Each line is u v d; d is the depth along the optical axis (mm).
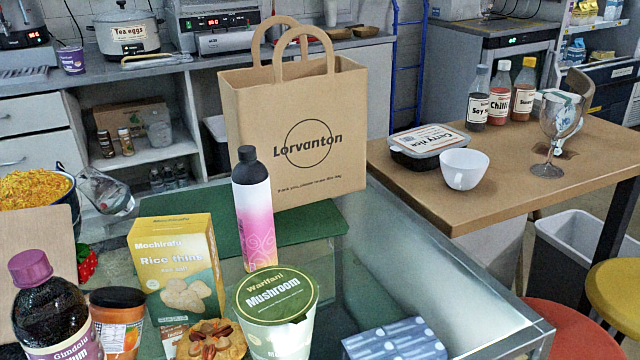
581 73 1729
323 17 2670
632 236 2238
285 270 555
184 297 601
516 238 1565
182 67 1968
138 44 1981
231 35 2041
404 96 3189
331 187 893
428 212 867
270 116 771
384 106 2516
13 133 1806
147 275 578
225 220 842
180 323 622
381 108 2513
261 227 656
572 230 1658
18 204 674
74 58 1809
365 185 928
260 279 542
